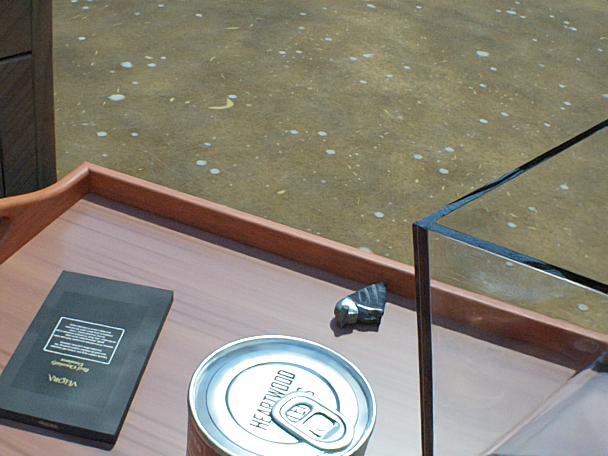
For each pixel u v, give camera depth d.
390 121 0.861
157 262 0.561
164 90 0.863
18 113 0.567
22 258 0.545
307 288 0.556
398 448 0.442
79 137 0.755
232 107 0.844
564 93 1.010
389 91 0.931
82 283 0.517
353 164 0.769
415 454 0.439
